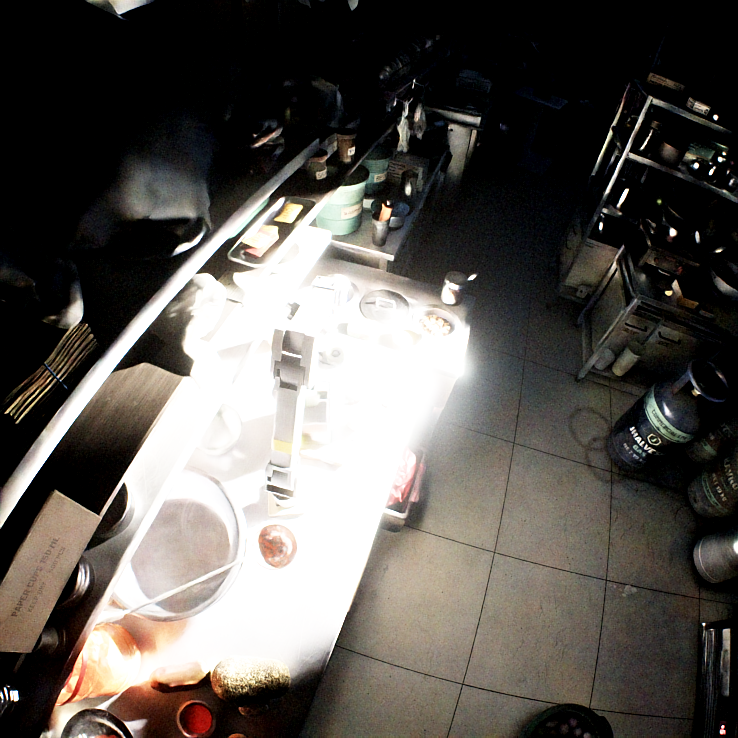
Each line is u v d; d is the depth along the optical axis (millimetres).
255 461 1028
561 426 2117
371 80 1348
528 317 2628
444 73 3690
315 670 729
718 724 987
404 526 1750
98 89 572
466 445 2022
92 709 597
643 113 1557
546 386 2281
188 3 664
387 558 1655
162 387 597
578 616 1496
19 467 308
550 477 1926
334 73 1471
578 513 1806
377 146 1721
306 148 718
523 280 2864
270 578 848
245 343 769
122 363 619
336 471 1028
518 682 1330
